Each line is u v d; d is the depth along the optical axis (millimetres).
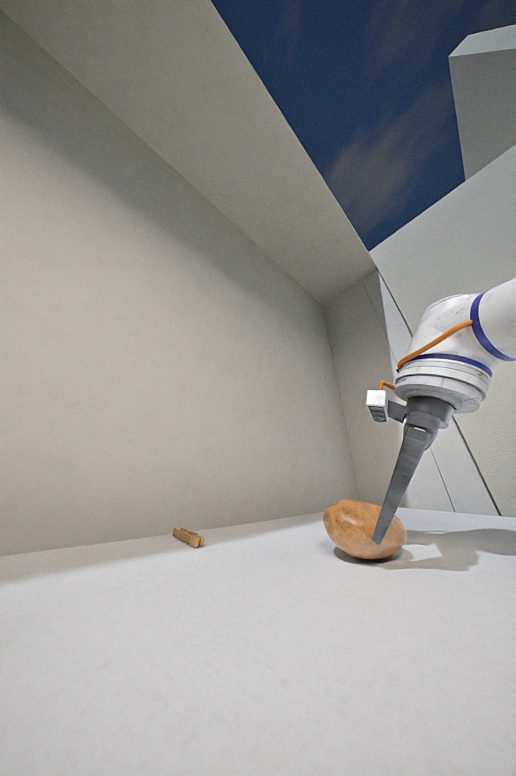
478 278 849
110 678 80
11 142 453
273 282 1170
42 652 90
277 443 687
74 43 627
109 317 463
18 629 103
